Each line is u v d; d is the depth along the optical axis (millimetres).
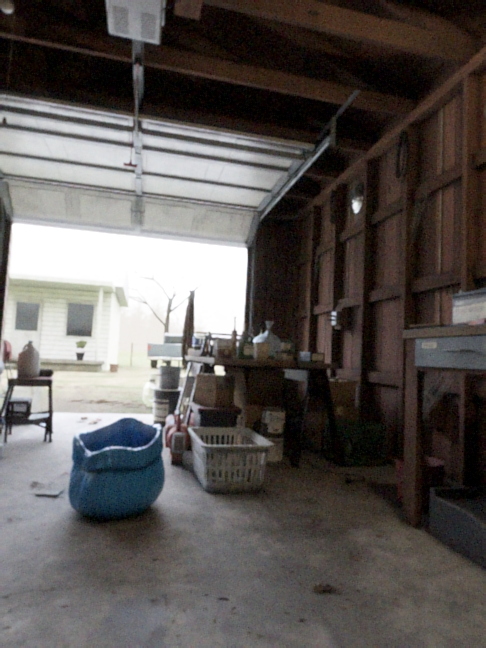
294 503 2219
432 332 1891
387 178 3650
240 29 3324
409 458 2024
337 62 3132
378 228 3740
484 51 2526
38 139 3630
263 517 2003
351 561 1602
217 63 2912
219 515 2001
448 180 2826
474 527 1650
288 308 5552
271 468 2904
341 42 3088
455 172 2766
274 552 1646
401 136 3266
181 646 1091
